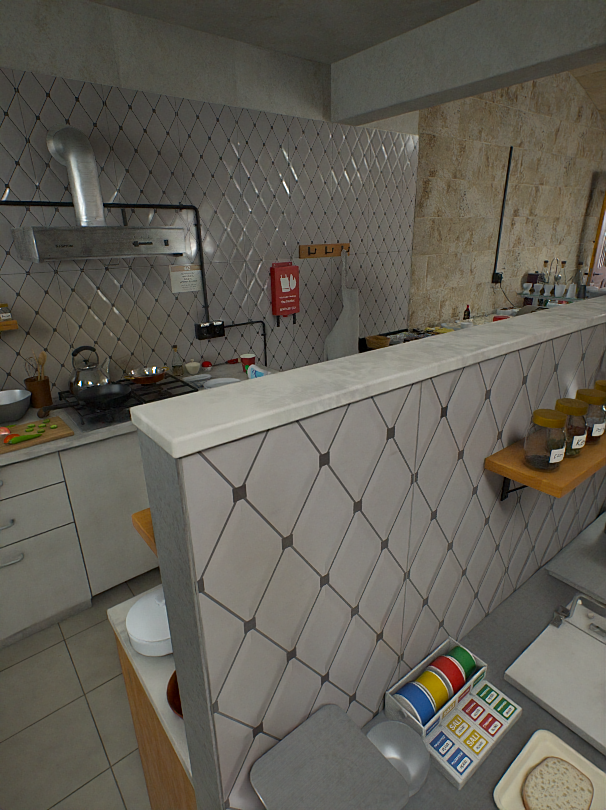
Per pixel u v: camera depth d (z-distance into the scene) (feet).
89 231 5.976
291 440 1.653
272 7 6.852
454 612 2.955
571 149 15.750
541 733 2.484
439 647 2.857
